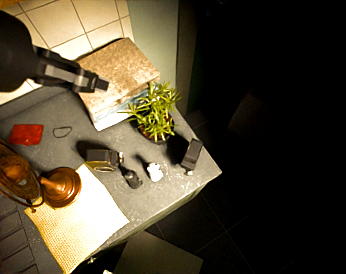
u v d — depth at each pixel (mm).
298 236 1503
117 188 725
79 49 769
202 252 1467
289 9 1367
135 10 771
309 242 1488
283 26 1489
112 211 695
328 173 1238
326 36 1257
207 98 1808
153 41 944
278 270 1424
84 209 698
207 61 1325
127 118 826
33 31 636
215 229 1522
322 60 1287
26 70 196
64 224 680
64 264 637
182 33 978
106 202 706
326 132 1018
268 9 1227
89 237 666
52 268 635
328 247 1476
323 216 1553
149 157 767
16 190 448
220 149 1751
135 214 693
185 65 1203
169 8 845
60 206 691
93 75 246
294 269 1426
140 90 724
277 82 1175
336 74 1297
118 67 712
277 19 1380
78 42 745
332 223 1535
